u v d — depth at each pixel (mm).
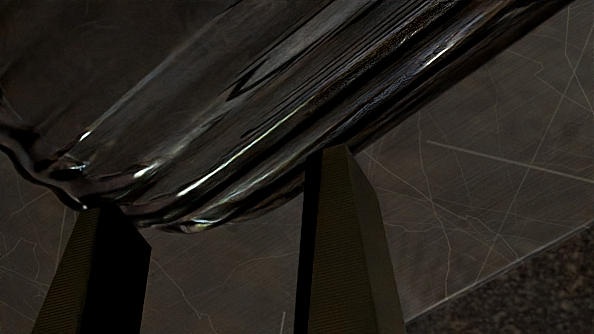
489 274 294
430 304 303
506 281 1534
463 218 287
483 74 267
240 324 320
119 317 182
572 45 259
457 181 282
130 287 186
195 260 312
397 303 172
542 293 1532
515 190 280
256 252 306
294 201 296
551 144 272
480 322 1577
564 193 278
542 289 1528
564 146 272
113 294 182
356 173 178
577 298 1523
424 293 301
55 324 179
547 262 1506
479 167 279
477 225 287
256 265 309
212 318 321
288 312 314
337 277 166
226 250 308
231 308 318
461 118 274
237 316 319
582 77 262
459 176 282
